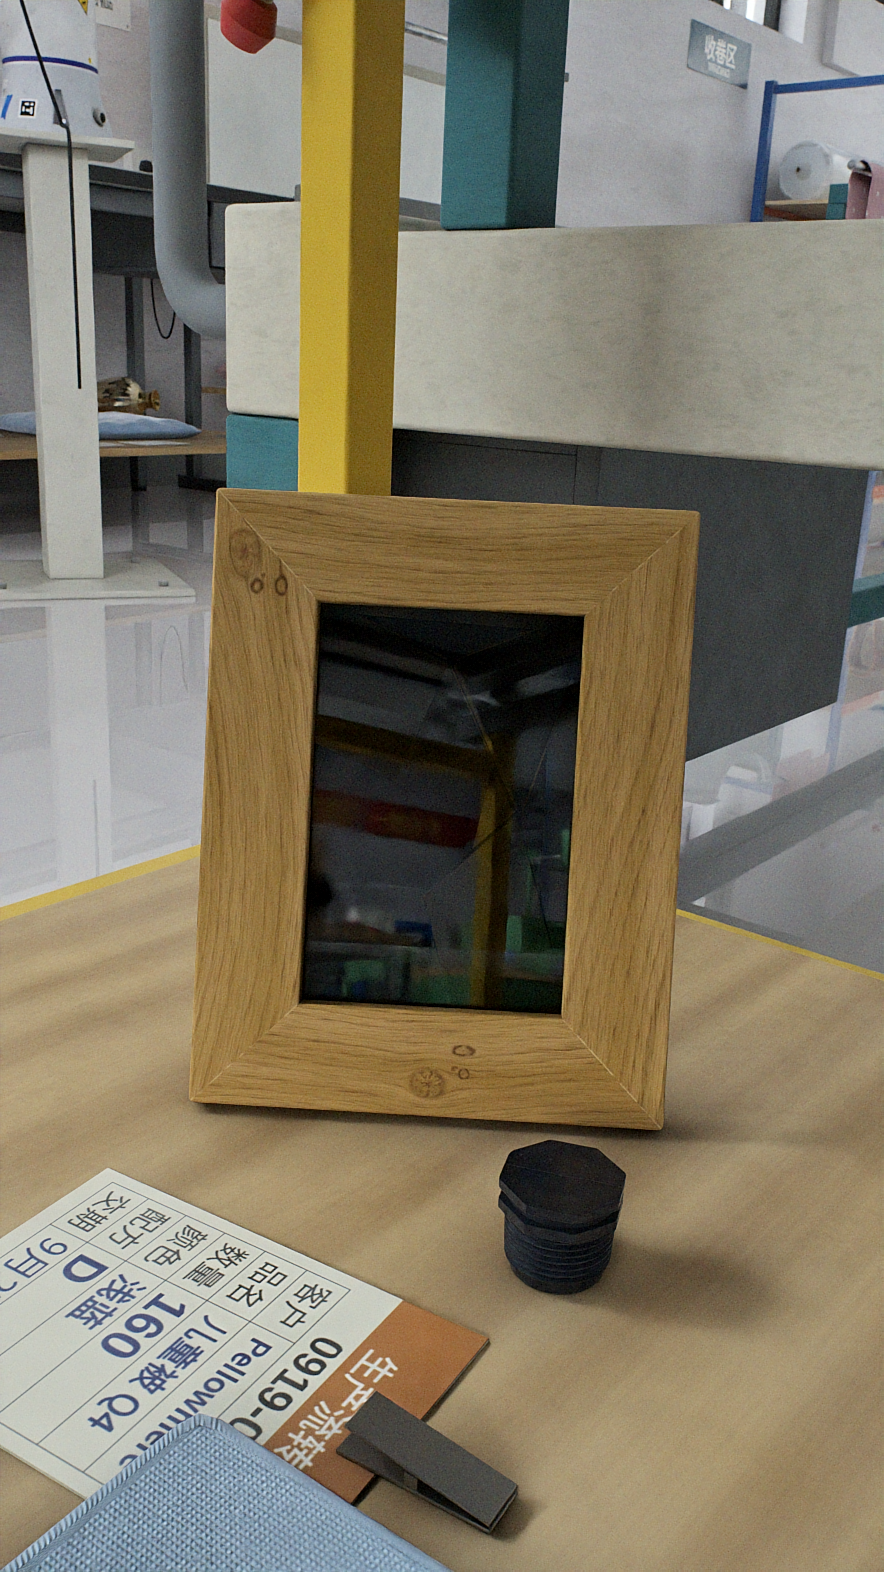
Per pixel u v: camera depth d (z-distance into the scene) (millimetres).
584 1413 353
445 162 814
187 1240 412
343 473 758
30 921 633
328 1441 339
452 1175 452
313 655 473
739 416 729
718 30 6354
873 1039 558
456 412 847
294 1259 405
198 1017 479
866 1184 458
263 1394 353
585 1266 393
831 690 1343
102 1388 353
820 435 703
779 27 7050
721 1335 384
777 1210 442
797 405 707
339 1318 382
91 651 2022
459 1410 352
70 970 586
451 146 809
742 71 6598
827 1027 567
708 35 6299
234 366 962
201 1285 392
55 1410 345
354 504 470
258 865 476
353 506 470
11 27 2244
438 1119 485
